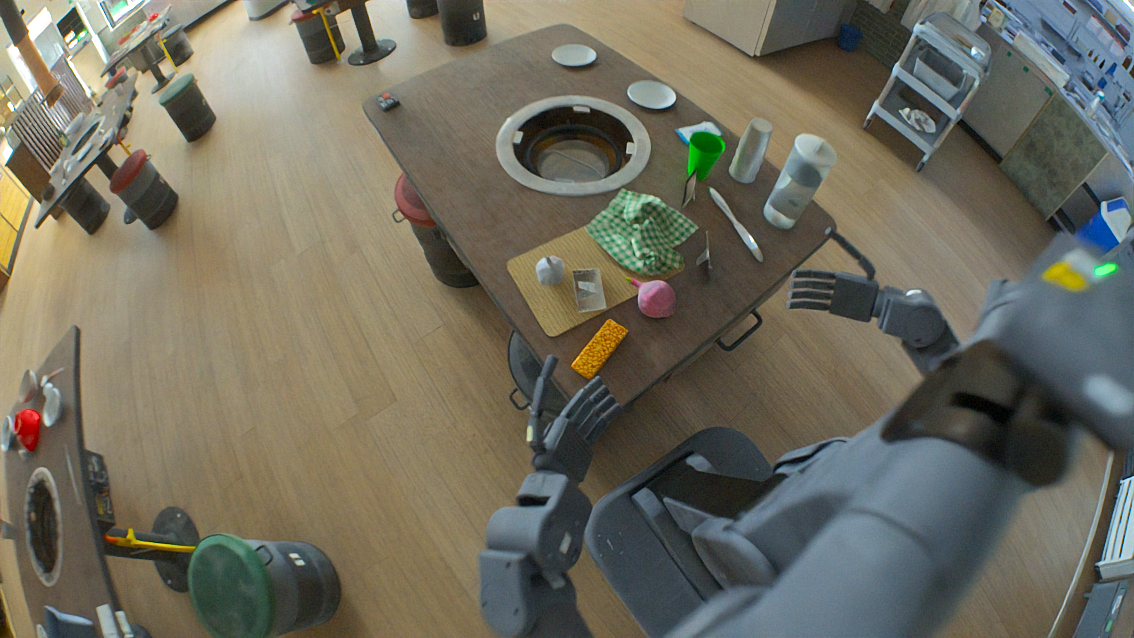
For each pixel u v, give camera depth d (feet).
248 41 9.687
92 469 2.089
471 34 8.145
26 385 2.028
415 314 5.335
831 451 1.495
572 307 2.748
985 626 3.263
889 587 0.475
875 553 0.523
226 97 8.076
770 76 8.152
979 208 6.817
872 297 2.175
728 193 3.252
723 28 8.358
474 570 4.008
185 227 6.051
